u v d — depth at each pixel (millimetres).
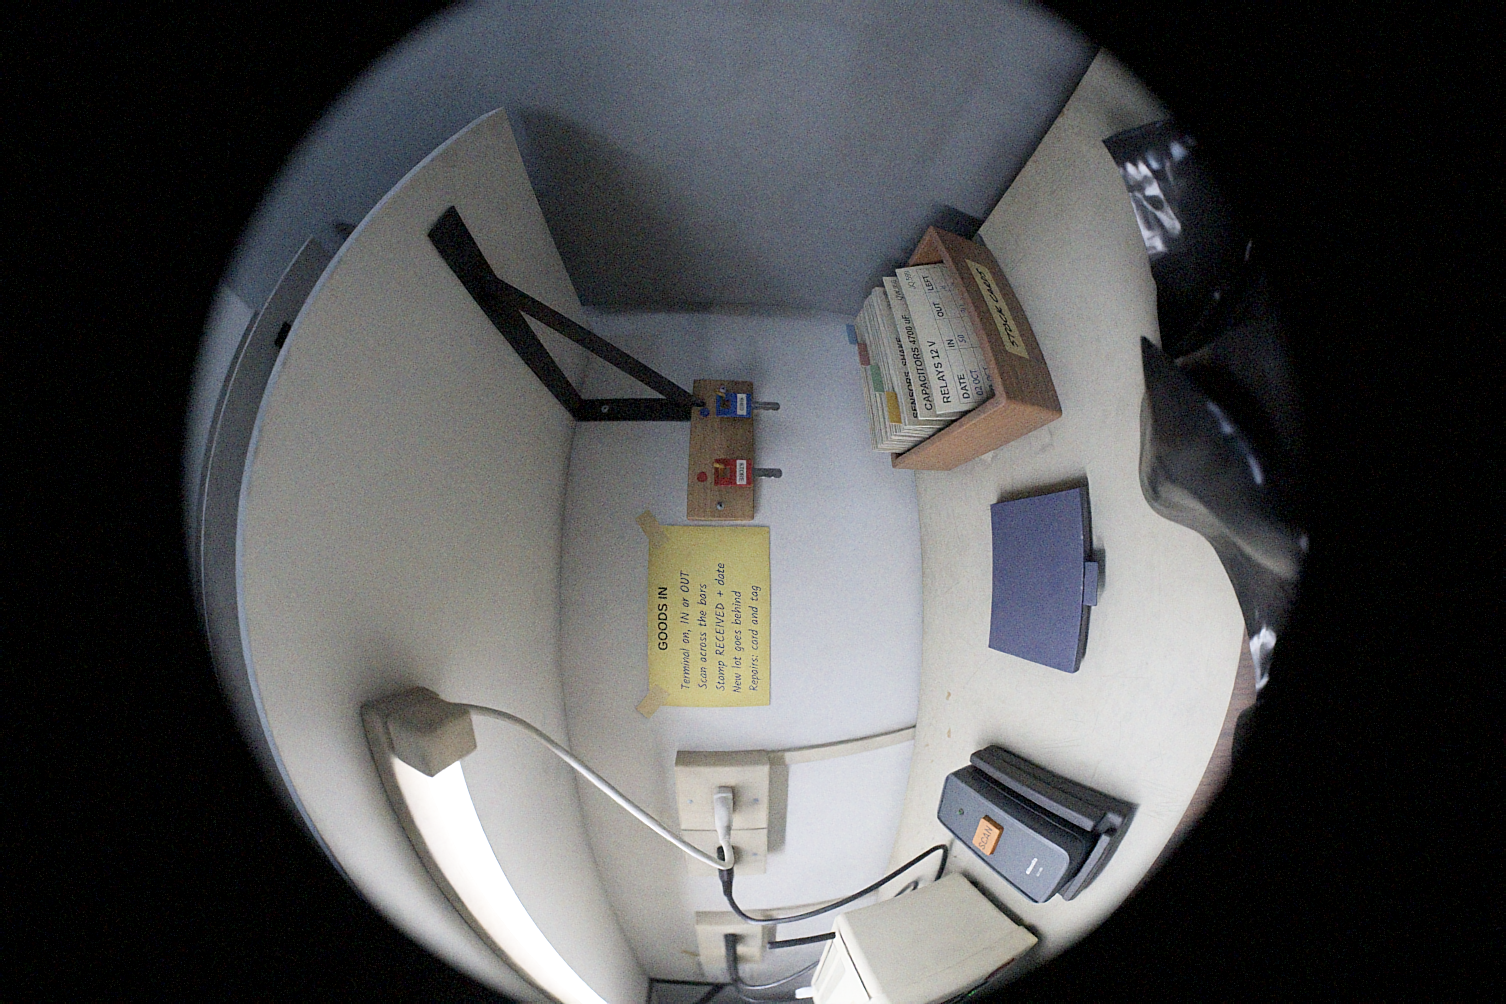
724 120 137
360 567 69
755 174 184
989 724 164
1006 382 135
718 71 98
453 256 100
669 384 268
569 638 261
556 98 94
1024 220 129
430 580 113
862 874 204
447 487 131
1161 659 54
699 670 264
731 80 105
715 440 304
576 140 134
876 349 236
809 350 354
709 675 264
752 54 85
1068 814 53
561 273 228
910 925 63
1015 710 145
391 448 90
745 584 287
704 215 223
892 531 313
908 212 203
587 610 269
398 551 93
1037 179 100
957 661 221
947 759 194
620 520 292
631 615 273
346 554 62
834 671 276
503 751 135
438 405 119
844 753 248
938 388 178
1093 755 70
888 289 212
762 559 293
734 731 254
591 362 328
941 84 81
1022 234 136
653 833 212
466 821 55
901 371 208
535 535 230
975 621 209
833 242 249
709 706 257
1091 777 63
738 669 268
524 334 188
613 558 283
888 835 224
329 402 52
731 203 212
